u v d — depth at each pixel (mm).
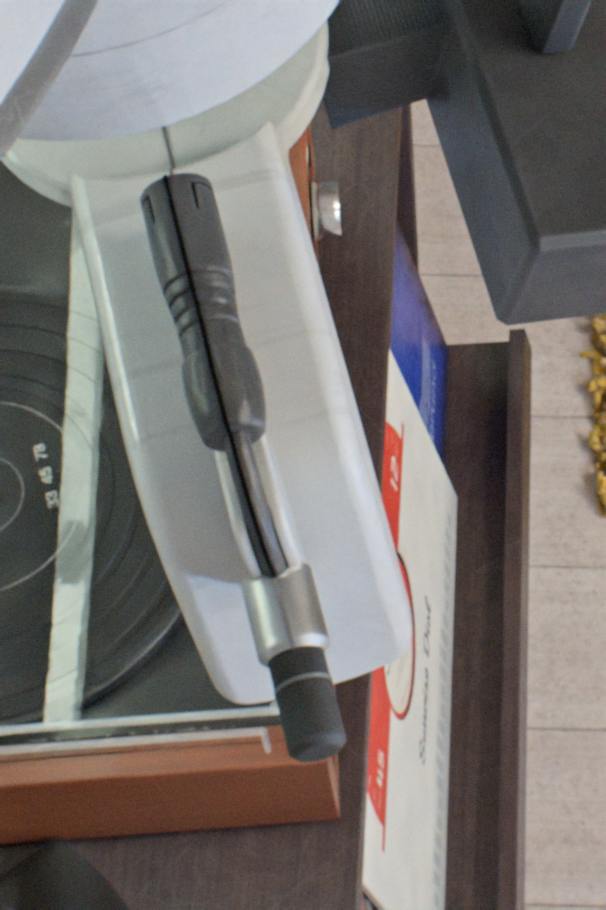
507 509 1451
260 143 357
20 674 860
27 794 862
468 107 372
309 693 317
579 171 361
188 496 331
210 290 324
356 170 1101
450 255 2107
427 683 1339
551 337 2063
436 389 1484
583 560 1948
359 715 956
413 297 1426
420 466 1365
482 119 367
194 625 350
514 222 357
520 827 1352
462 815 1368
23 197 987
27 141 369
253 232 348
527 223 353
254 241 347
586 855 1814
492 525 1466
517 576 1426
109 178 356
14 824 894
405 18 379
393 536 1272
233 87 326
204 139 368
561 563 1946
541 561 1947
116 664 863
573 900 1795
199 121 370
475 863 1351
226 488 320
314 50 376
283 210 351
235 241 348
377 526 344
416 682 1307
